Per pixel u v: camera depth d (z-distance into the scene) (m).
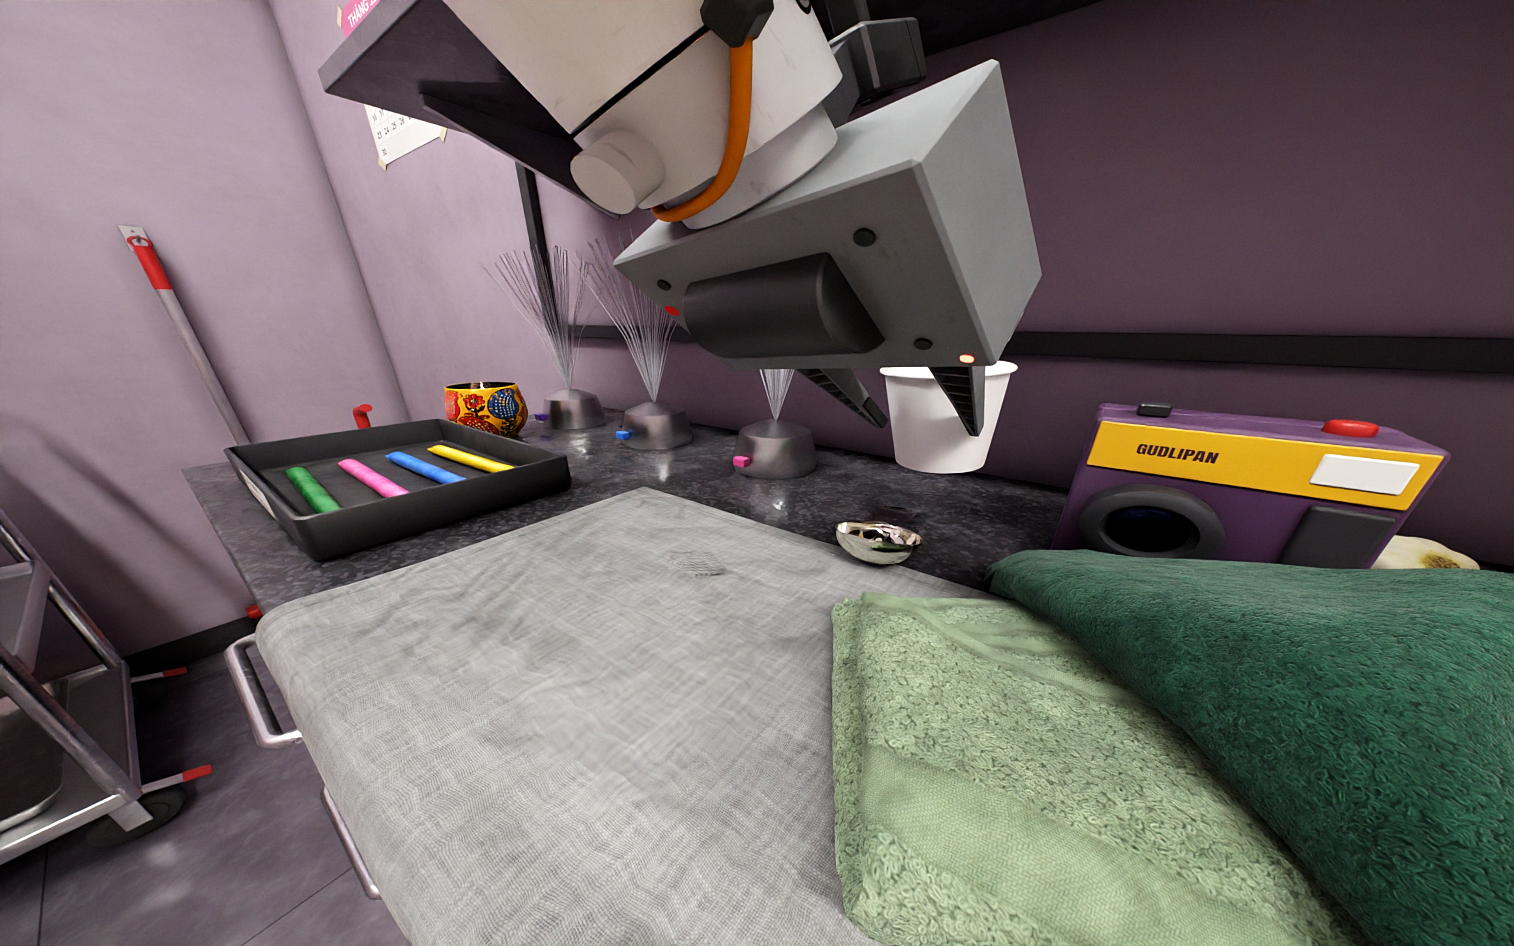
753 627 0.216
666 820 0.131
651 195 0.133
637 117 0.111
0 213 0.815
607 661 0.194
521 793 0.138
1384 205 0.261
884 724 0.130
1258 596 0.141
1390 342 0.267
